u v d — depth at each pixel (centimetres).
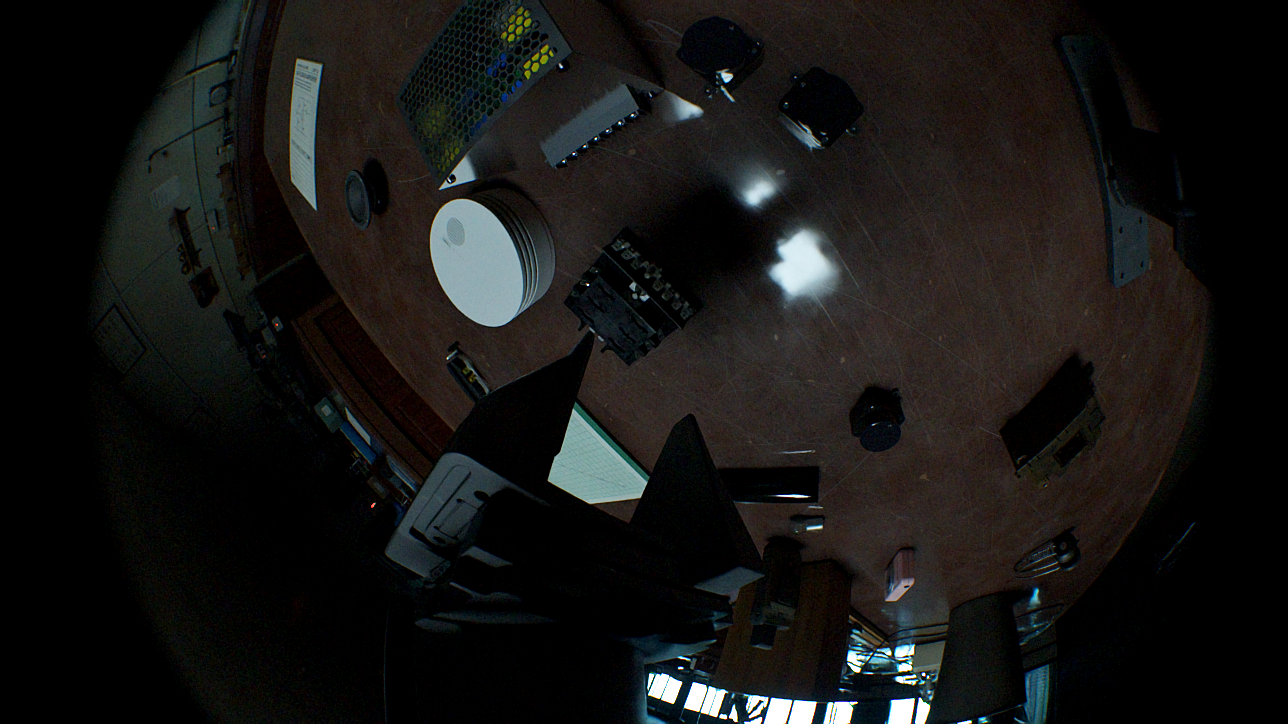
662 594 6.1
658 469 14.6
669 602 6.2
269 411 292.0
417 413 136.8
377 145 24.3
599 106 14.6
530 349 34.9
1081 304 9.8
